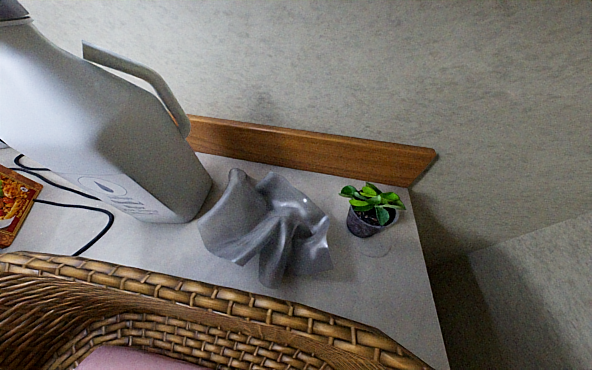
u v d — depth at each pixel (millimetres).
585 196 270
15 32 117
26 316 149
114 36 241
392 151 262
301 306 103
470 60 178
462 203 344
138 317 188
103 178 172
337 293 210
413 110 228
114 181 176
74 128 136
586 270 284
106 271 111
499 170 269
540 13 145
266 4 180
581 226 298
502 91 192
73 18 235
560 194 278
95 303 170
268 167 351
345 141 268
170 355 169
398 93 217
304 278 220
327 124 274
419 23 166
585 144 214
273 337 166
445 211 376
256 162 360
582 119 195
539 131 214
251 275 221
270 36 200
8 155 364
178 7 199
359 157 285
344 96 234
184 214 251
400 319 194
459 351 473
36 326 155
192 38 221
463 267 508
